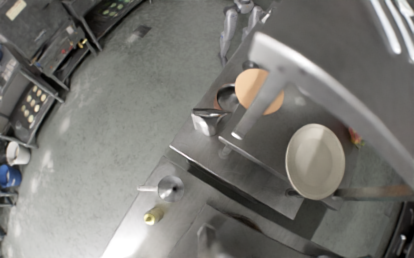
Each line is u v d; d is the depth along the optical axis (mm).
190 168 1707
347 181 487
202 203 820
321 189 473
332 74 143
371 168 1688
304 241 767
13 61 1031
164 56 1980
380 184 1637
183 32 2065
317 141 515
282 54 155
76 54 1801
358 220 1548
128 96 1868
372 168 1688
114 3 1945
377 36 164
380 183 1640
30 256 1396
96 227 1555
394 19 183
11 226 1469
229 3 2211
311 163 500
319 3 169
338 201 473
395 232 1341
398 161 144
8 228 1456
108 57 1992
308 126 506
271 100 280
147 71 1935
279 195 826
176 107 1839
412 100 141
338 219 1566
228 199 824
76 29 1465
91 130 1783
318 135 514
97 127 1791
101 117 1816
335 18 164
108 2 1956
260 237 437
